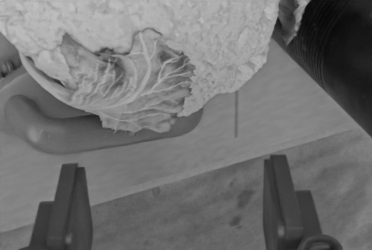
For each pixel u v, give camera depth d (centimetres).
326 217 210.0
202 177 181.6
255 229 200.7
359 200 211.5
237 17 38.5
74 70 36.2
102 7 36.3
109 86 37.3
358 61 43.8
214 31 38.0
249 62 43.7
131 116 39.4
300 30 49.1
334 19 46.1
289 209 21.4
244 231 199.4
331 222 212.2
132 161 62.6
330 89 47.6
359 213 215.0
